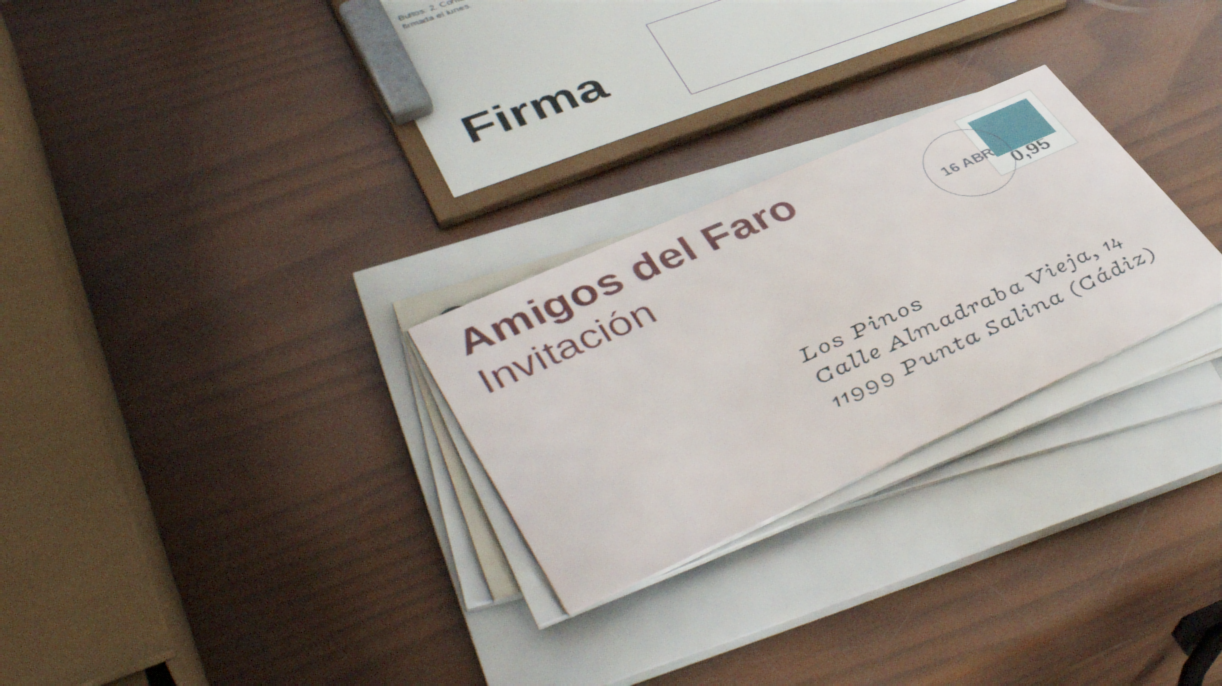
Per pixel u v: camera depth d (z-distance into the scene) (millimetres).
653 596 539
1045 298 607
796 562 549
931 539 557
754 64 683
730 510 549
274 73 674
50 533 462
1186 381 596
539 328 588
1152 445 583
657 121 662
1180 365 598
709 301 599
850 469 561
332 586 540
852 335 593
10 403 487
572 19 694
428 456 566
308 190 639
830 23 699
